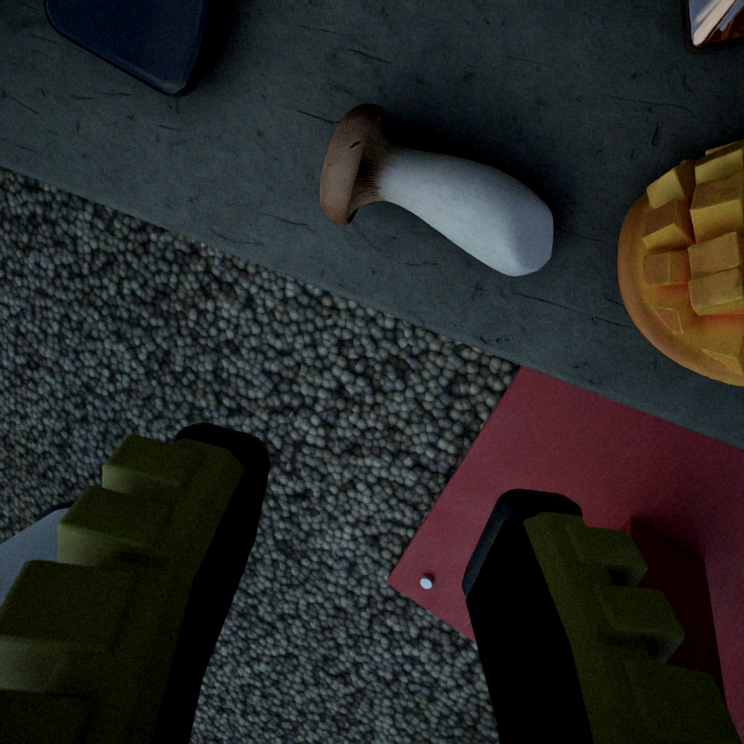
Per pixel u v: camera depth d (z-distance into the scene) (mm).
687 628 646
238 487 85
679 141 260
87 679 58
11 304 1072
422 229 310
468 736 1024
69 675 57
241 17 307
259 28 306
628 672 73
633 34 253
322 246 331
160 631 64
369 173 272
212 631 77
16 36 356
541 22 263
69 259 994
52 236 991
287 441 959
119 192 366
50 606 62
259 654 1138
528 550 88
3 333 1102
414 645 1001
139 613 64
